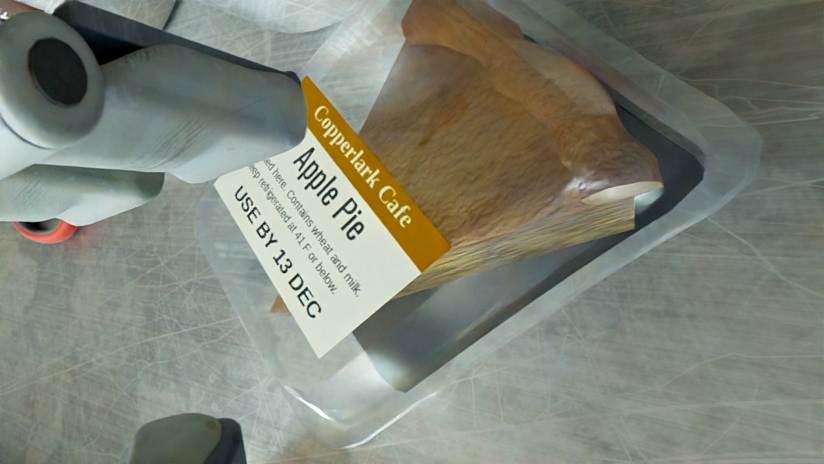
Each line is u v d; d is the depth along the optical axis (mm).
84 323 429
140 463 93
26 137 83
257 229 254
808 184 199
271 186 252
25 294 489
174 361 363
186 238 369
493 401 242
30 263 490
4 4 372
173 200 382
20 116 81
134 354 388
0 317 512
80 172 127
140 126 98
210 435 94
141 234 399
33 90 82
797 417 195
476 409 246
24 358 478
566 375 227
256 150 113
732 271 205
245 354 327
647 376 213
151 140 101
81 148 95
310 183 239
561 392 228
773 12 210
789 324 198
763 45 210
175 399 358
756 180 205
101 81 90
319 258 232
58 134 83
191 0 396
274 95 110
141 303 390
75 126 85
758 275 202
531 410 233
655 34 225
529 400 234
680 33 221
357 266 221
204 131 104
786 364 197
